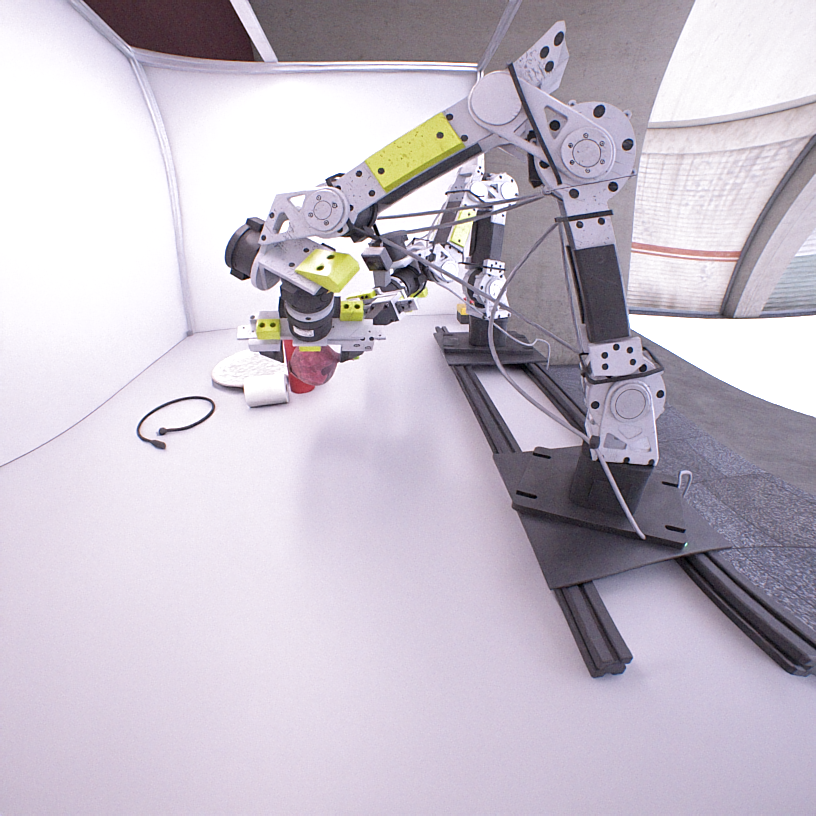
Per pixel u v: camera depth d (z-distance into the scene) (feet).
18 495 1.536
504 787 0.670
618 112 0.757
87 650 0.922
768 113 13.321
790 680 0.854
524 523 1.282
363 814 0.647
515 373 2.799
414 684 0.857
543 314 9.415
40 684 0.875
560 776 0.684
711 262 15.940
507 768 0.690
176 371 3.055
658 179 14.074
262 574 1.215
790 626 0.878
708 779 0.707
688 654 0.875
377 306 2.063
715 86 12.179
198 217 3.608
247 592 1.133
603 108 0.761
